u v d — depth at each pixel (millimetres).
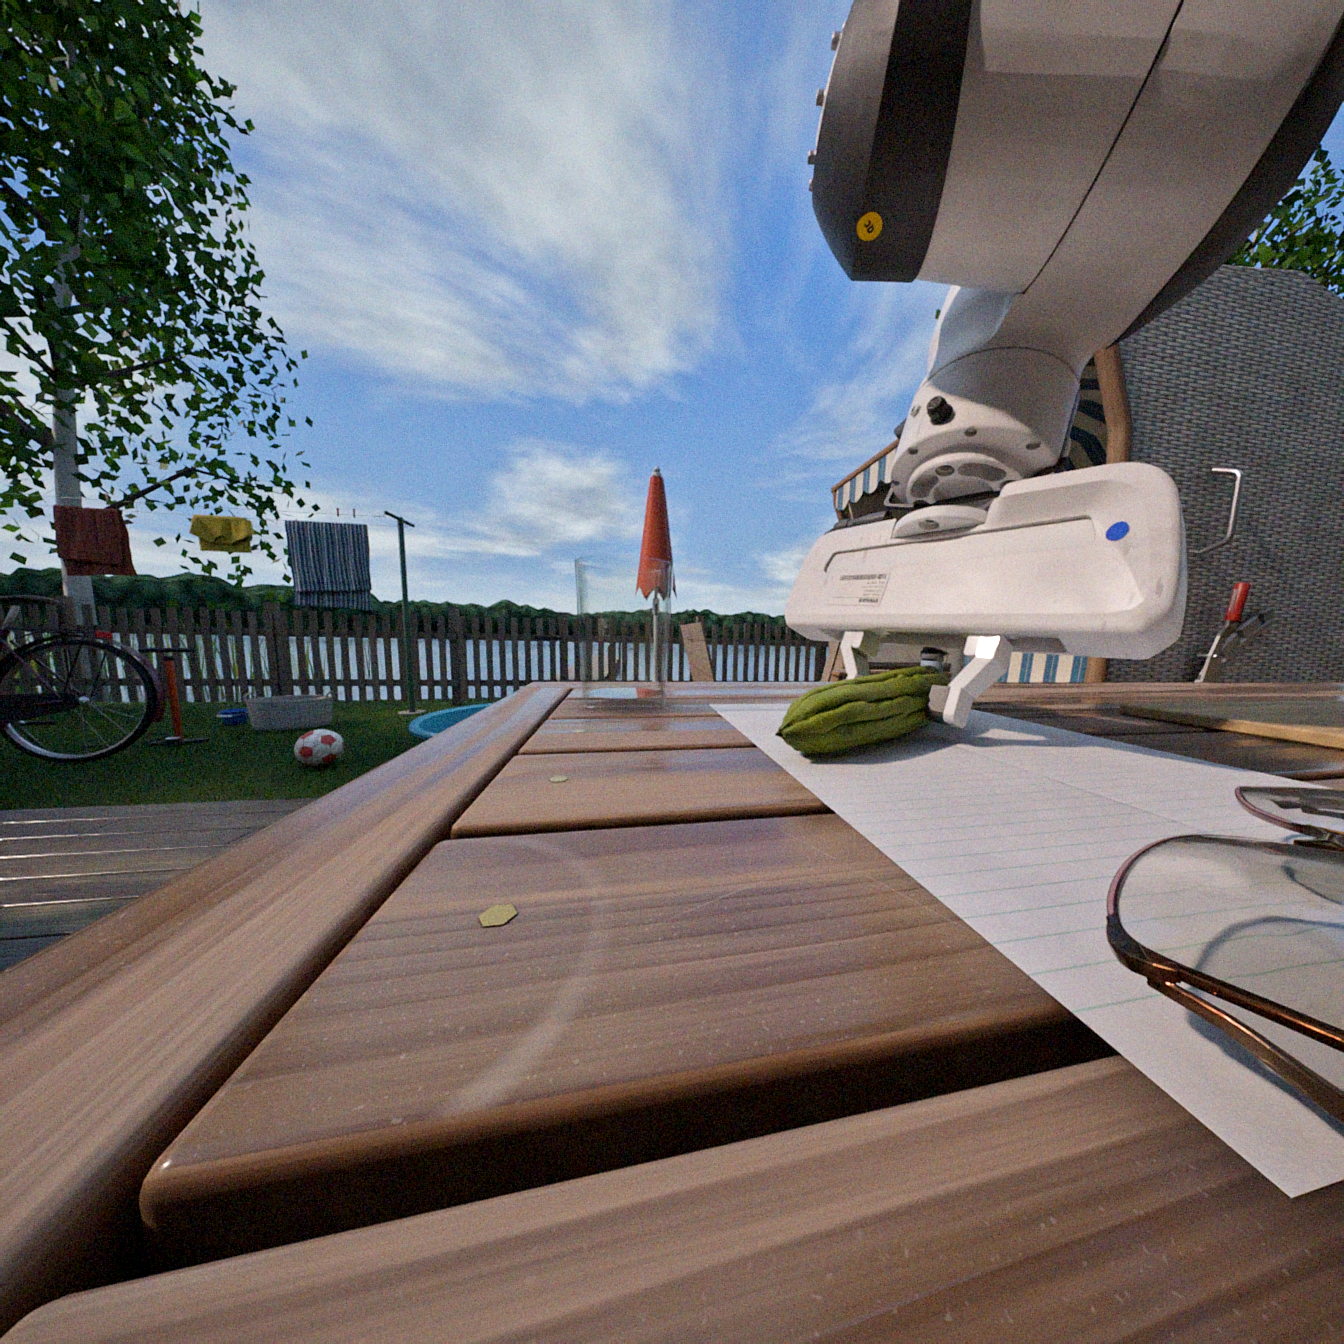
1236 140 142
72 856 1400
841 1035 59
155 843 1497
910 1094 60
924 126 158
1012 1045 62
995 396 213
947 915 84
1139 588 162
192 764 2352
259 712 3083
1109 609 168
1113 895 62
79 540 3429
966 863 103
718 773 167
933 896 90
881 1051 58
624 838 113
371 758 2532
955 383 226
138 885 1257
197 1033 56
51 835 1533
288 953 70
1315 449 977
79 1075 51
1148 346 869
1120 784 164
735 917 82
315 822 118
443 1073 52
